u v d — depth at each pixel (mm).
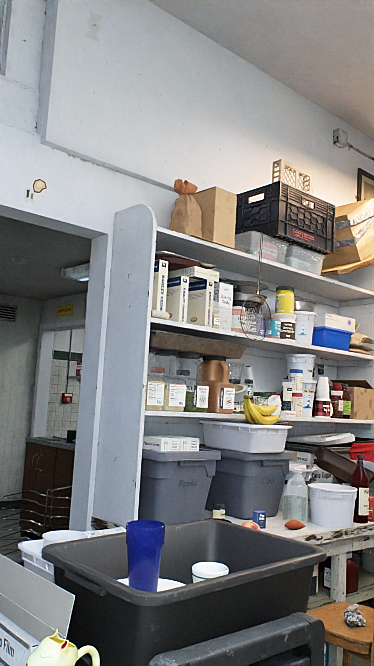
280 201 2981
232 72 3284
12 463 6599
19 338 6729
